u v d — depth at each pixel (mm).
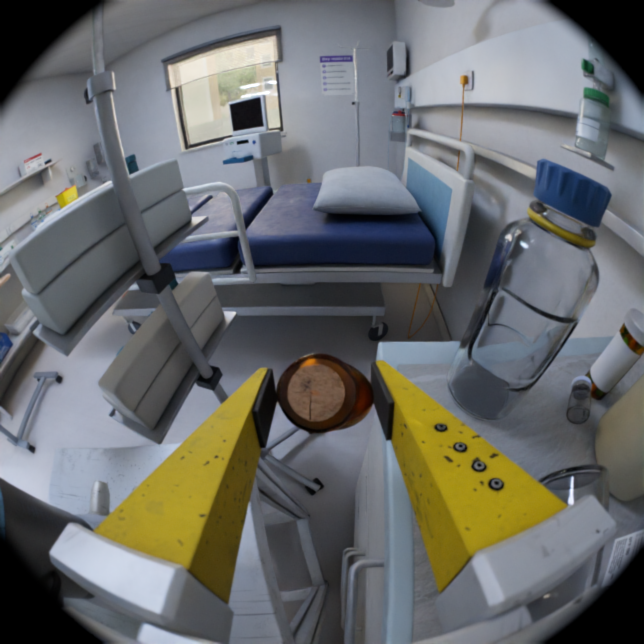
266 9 1283
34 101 782
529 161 538
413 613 99
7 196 967
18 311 1276
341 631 458
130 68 1512
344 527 775
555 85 266
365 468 486
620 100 123
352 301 1300
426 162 1034
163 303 408
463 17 501
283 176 2652
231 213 1188
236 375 1317
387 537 158
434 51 911
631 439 104
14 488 66
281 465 879
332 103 2071
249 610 138
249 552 187
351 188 968
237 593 151
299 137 2342
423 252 922
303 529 675
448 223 876
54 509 95
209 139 2412
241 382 1284
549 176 99
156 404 452
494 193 783
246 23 1391
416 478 57
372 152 2412
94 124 1785
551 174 97
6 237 1061
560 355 255
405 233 913
